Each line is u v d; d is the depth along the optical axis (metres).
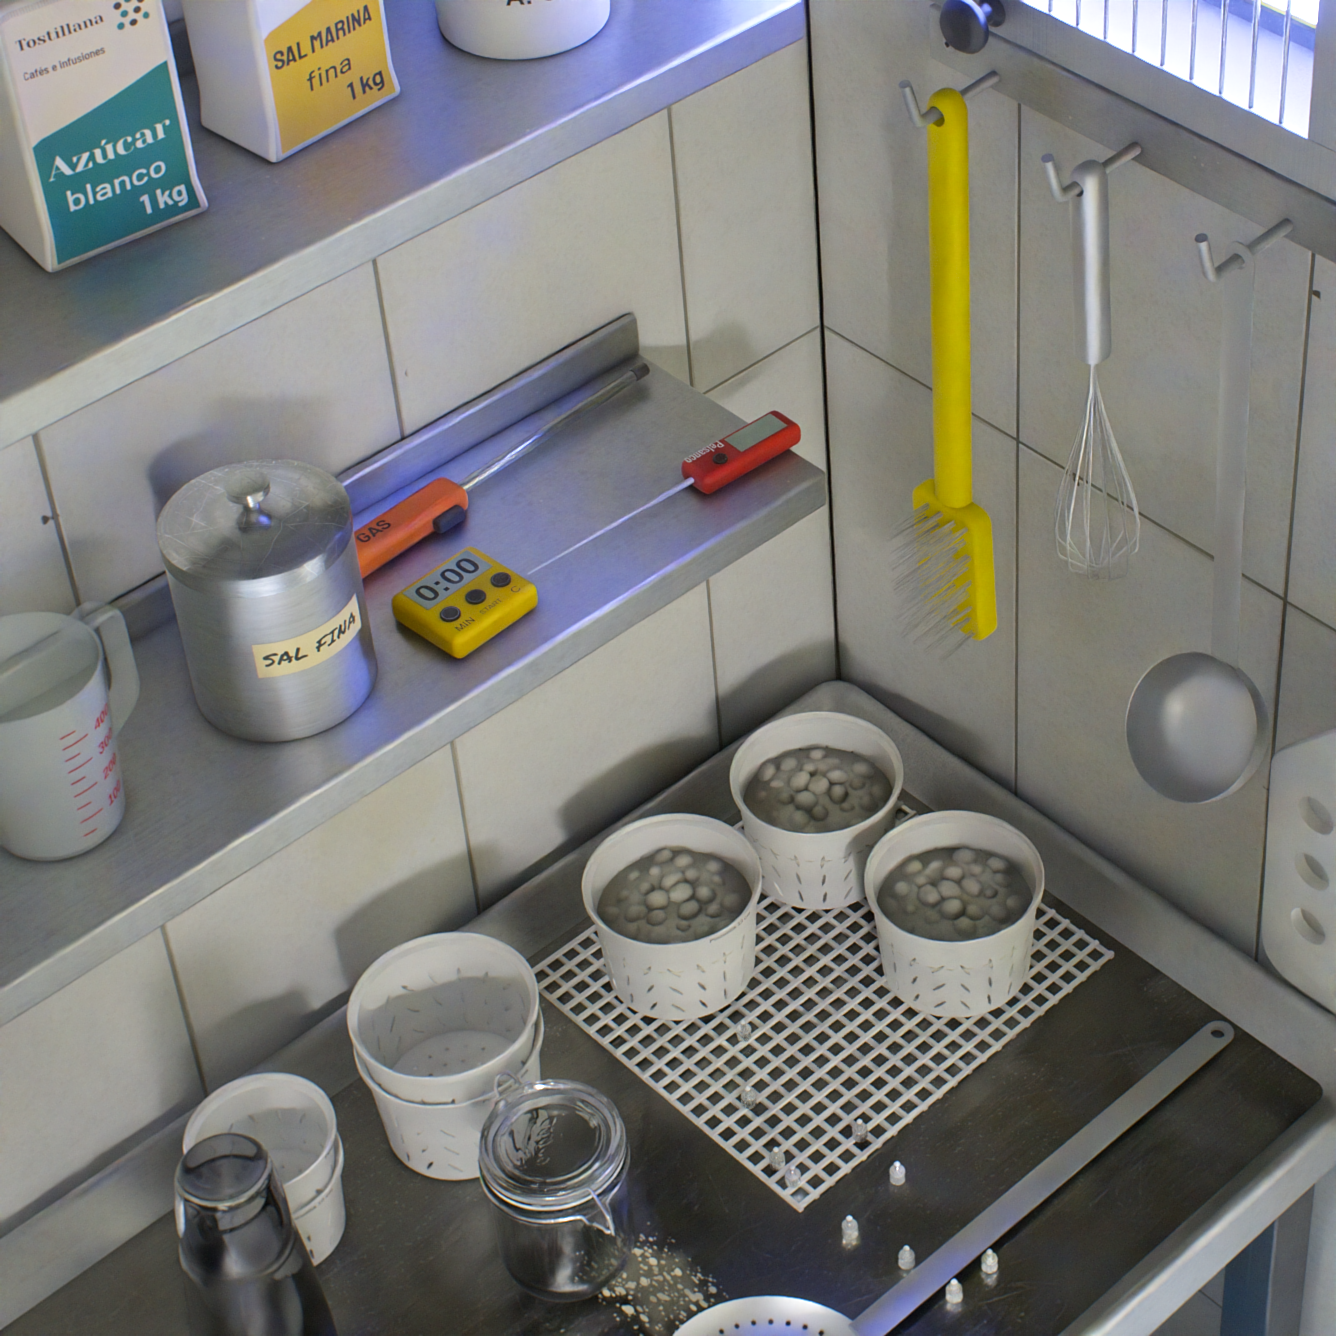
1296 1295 2.257
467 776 2.166
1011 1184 2.061
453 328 1.948
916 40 1.987
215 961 2.058
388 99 1.658
